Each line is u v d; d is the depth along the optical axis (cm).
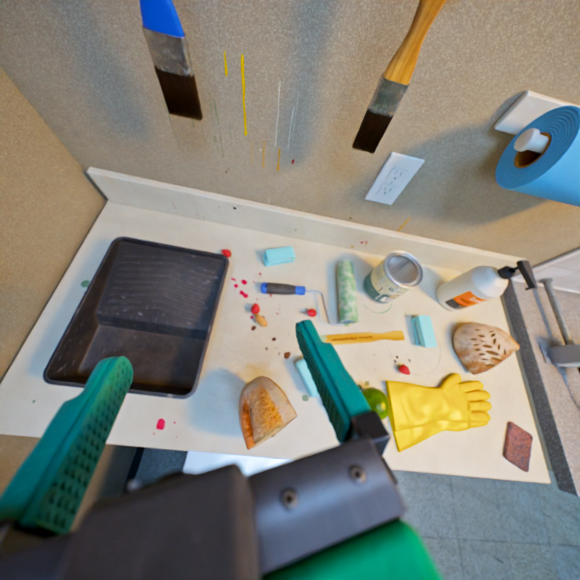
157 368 48.5
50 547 5.3
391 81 28.0
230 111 39.2
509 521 128.3
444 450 52.0
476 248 64.9
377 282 57.7
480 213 53.2
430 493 127.1
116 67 35.3
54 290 52.7
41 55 35.0
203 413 47.0
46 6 30.0
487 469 52.0
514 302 74.0
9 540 6.3
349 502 5.8
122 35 31.8
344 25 28.5
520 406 59.2
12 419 41.7
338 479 6.2
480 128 37.2
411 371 57.9
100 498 84.3
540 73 30.5
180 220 63.6
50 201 48.5
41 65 36.2
